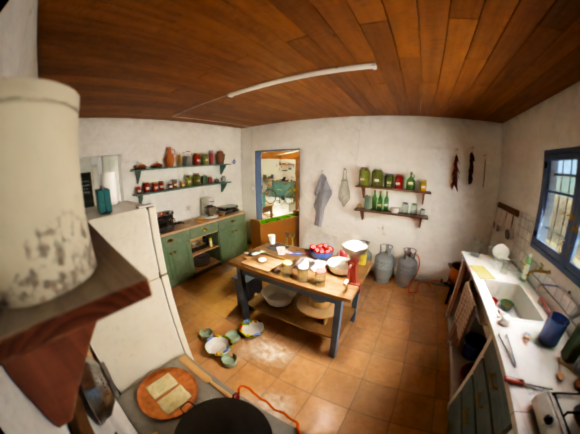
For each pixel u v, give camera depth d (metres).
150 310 1.113
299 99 2.330
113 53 0.819
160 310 1.176
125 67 1.031
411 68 1.264
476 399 0.704
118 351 0.901
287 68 1.470
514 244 1.661
